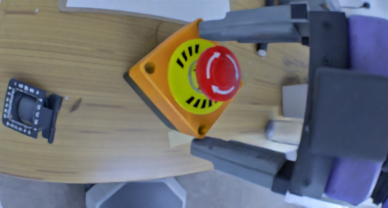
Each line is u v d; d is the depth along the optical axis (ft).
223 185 4.129
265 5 0.960
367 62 0.185
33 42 0.369
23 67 0.354
